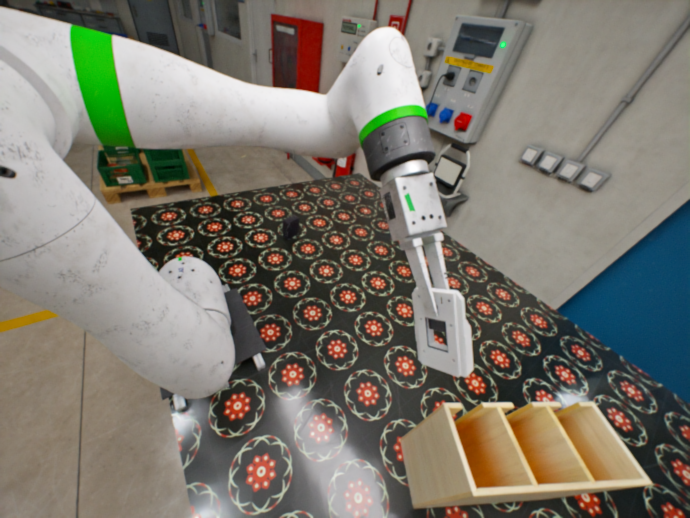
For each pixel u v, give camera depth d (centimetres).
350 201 143.6
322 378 69.0
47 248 20.4
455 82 140.0
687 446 69.9
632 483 39.6
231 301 79.8
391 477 55.6
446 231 186.2
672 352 117.0
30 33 24.5
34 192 18.9
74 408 118.1
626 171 105.8
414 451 53.6
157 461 108.9
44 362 130.2
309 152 46.2
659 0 88.6
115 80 28.0
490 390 73.5
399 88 33.6
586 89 108.7
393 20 174.3
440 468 43.9
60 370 128.6
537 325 94.8
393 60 33.7
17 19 24.5
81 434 111.7
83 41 26.8
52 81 23.4
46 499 96.5
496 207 152.6
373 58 34.0
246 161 340.0
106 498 98.9
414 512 51.9
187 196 259.1
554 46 113.2
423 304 38.7
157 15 726.0
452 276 108.5
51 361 131.0
